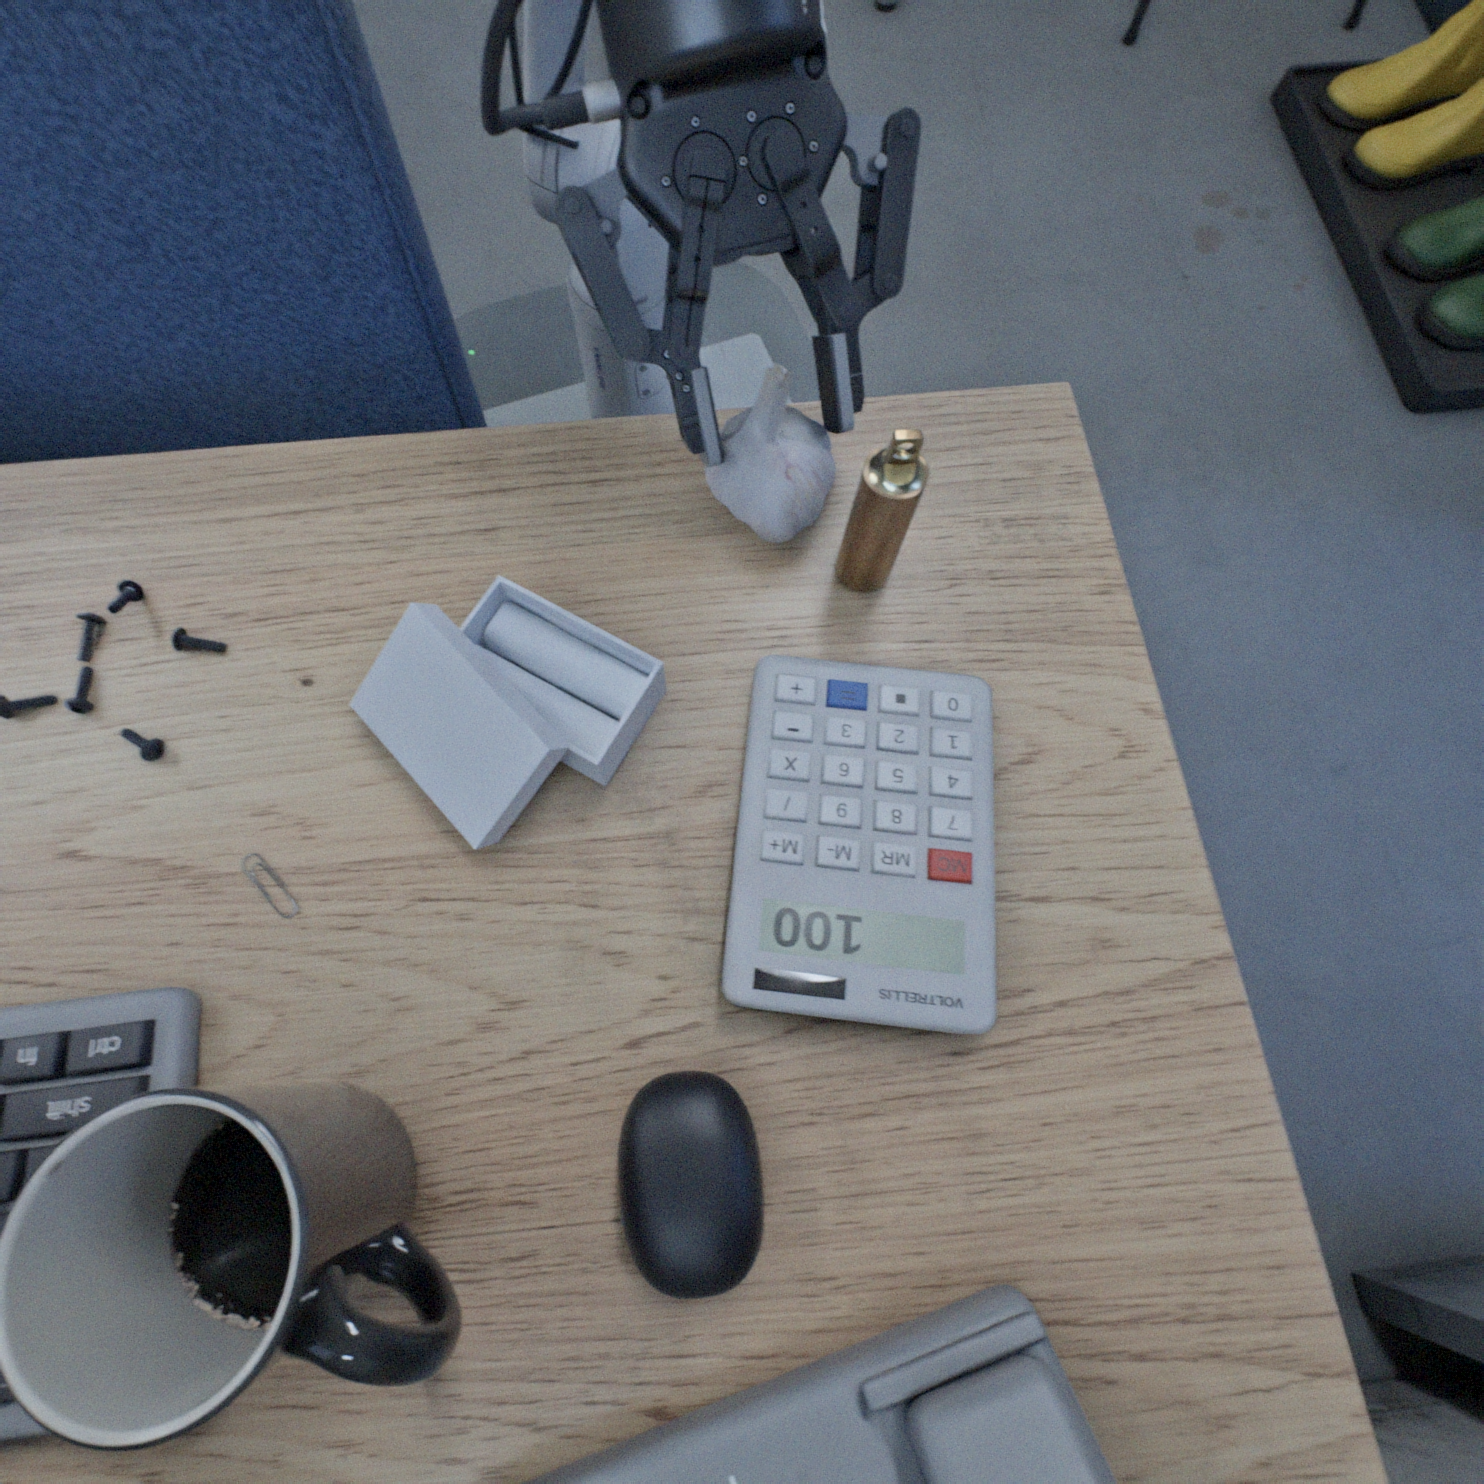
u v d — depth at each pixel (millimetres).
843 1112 306
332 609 371
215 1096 219
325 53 357
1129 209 1433
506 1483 270
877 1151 301
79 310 454
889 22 1586
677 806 342
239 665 362
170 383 499
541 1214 295
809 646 365
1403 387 1296
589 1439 274
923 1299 287
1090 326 1352
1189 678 1155
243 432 539
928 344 1341
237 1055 312
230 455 397
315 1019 316
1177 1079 309
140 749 350
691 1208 269
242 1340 250
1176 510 1242
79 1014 304
